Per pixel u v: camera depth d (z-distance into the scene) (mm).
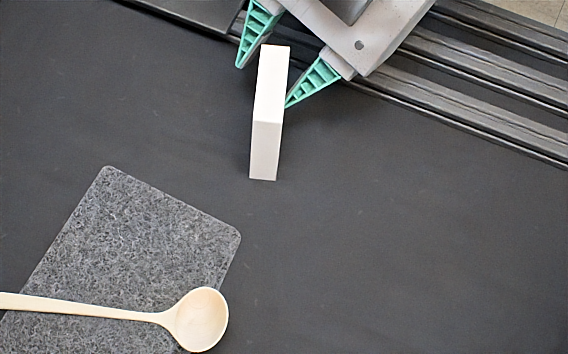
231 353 752
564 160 814
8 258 775
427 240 796
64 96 835
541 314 775
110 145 818
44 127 822
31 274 770
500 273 788
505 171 825
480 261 791
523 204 813
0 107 828
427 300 776
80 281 757
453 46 848
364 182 815
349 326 765
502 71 840
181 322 743
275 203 804
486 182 820
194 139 824
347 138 830
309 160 821
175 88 842
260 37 750
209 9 845
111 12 870
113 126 825
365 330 764
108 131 823
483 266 789
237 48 861
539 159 827
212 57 856
